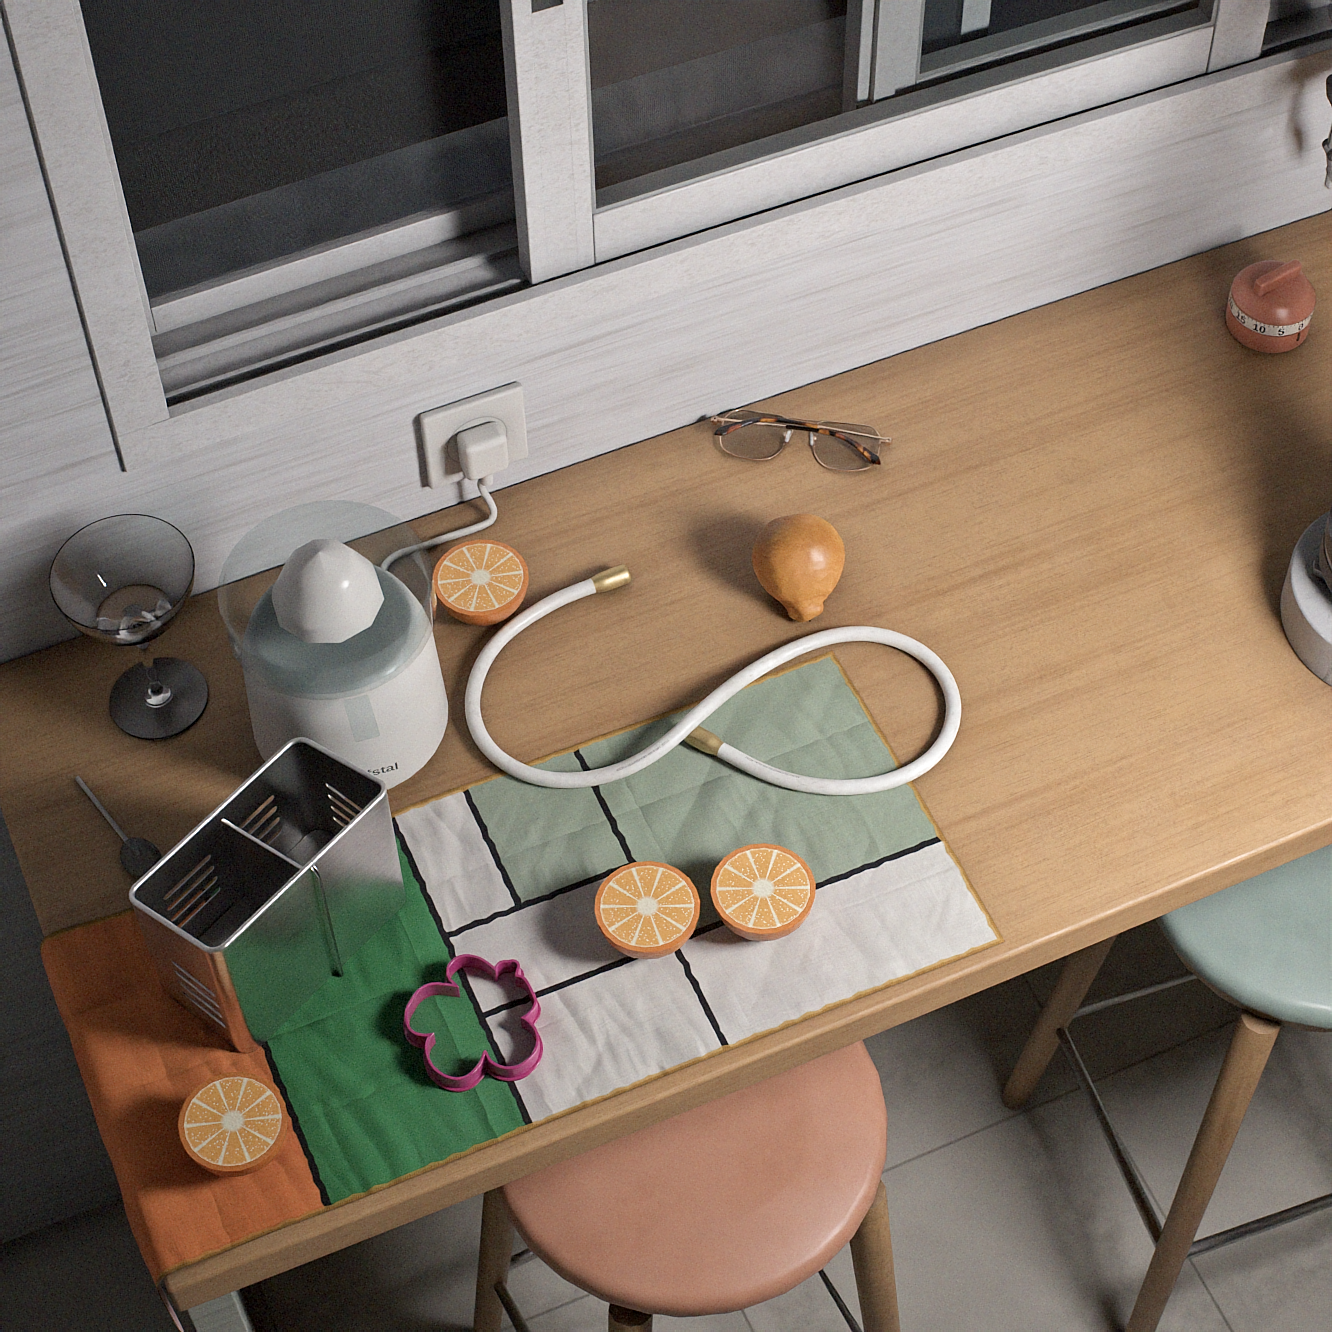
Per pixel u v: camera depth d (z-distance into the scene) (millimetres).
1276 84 2077
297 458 1942
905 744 1914
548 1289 2633
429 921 1829
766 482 2065
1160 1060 2777
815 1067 2047
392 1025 1781
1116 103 2031
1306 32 2104
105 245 1696
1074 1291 2621
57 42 1553
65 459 1839
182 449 1876
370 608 1787
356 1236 1717
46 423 1803
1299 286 2115
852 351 2124
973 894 1836
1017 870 1848
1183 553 2017
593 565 2018
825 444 2087
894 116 1951
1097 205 2110
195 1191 1707
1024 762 1903
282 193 2036
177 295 1892
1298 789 1885
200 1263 1678
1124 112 2026
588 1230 1969
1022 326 2163
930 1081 2767
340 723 1810
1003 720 1925
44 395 1782
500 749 1905
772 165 1933
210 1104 1706
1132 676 1947
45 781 1906
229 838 1771
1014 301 2163
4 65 1555
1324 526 1971
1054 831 1867
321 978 1792
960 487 2059
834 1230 1970
